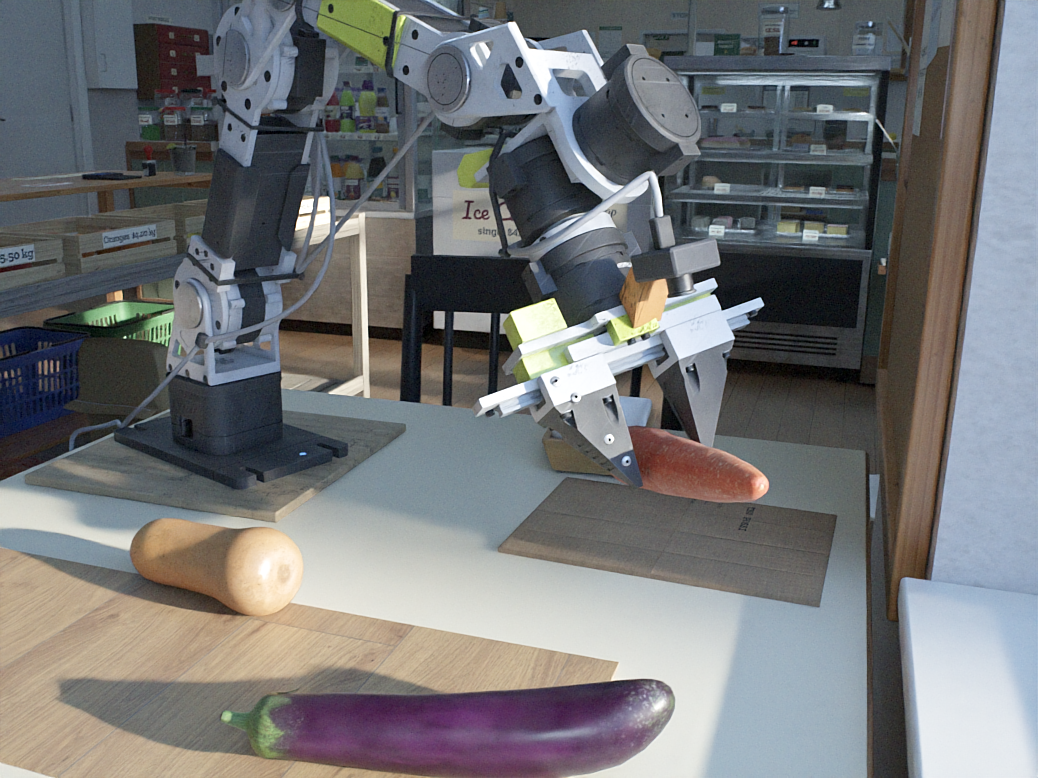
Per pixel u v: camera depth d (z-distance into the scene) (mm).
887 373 1294
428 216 4763
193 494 850
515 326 589
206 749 522
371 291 4786
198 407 915
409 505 858
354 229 3250
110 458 935
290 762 512
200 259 869
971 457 642
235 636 635
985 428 635
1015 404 625
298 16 717
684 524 813
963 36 610
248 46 766
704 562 744
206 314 882
